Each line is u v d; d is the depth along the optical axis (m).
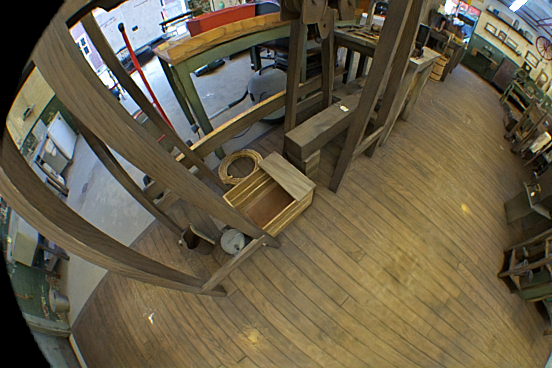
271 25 0.823
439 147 1.514
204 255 1.014
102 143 0.367
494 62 2.550
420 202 1.227
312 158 1.050
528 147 1.508
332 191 1.249
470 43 2.940
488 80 3.292
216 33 0.653
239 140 1.452
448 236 1.101
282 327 0.847
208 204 0.360
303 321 0.868
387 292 0.943
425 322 0.833
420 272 0.992
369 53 0.954
